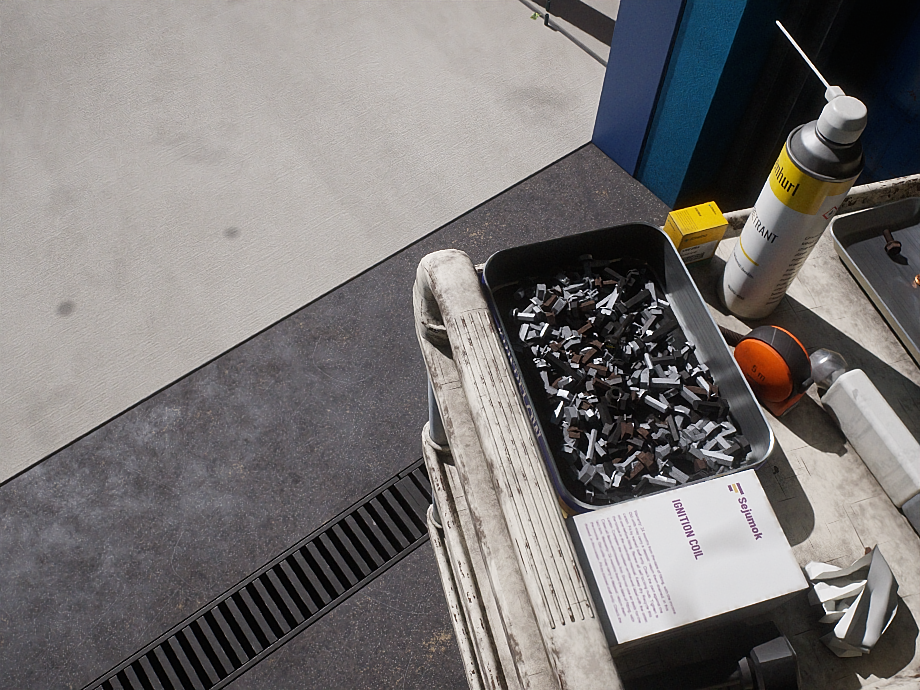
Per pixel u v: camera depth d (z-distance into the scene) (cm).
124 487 156.7
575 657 52.3
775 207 67.3
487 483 71.2
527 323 77.5
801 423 73.7
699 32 159.6
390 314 179.5
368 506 158.7
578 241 78.4
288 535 152.2
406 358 173.5
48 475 157.7
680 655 62.6
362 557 161.3
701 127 173.7
